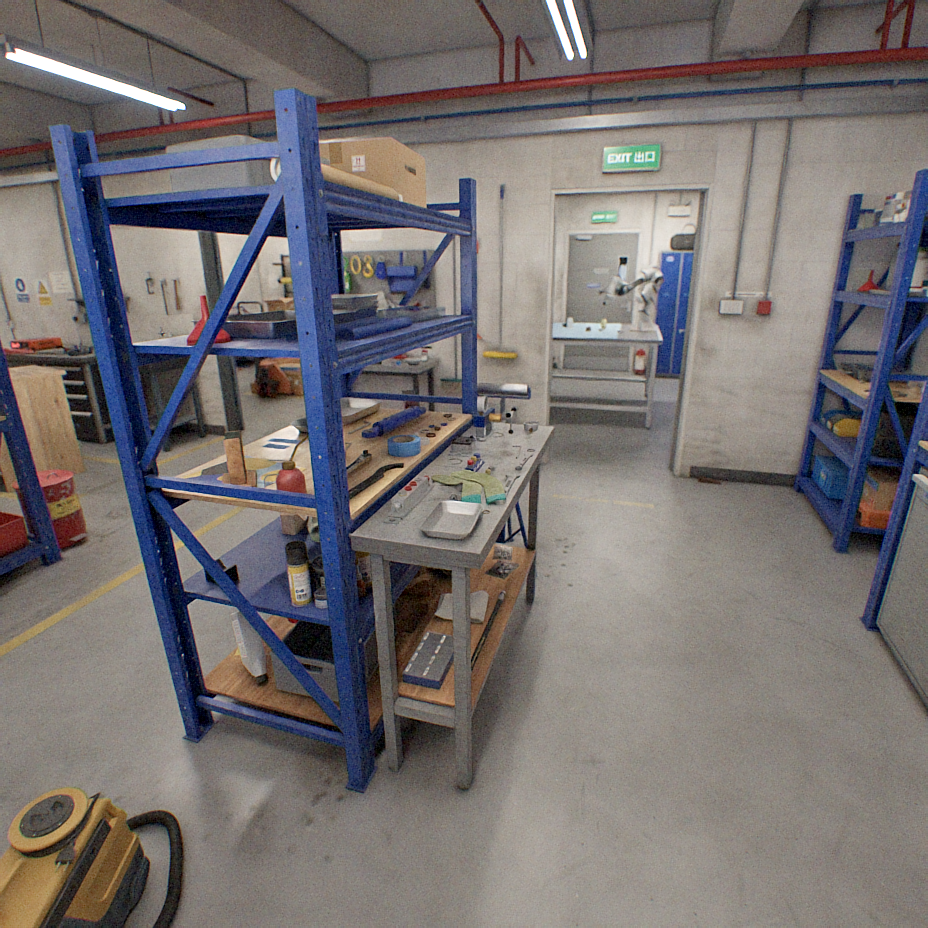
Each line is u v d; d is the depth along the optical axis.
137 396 1.536
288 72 3.184
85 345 5.658
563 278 8.487
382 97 3.540
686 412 4.095
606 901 1.378
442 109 3.920
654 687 2.110
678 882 1.418
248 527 3.487
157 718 1.975
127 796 1.669
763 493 3.927
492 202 4.027
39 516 2.958
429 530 1.404
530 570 2.606
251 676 1.962
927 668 1.939
